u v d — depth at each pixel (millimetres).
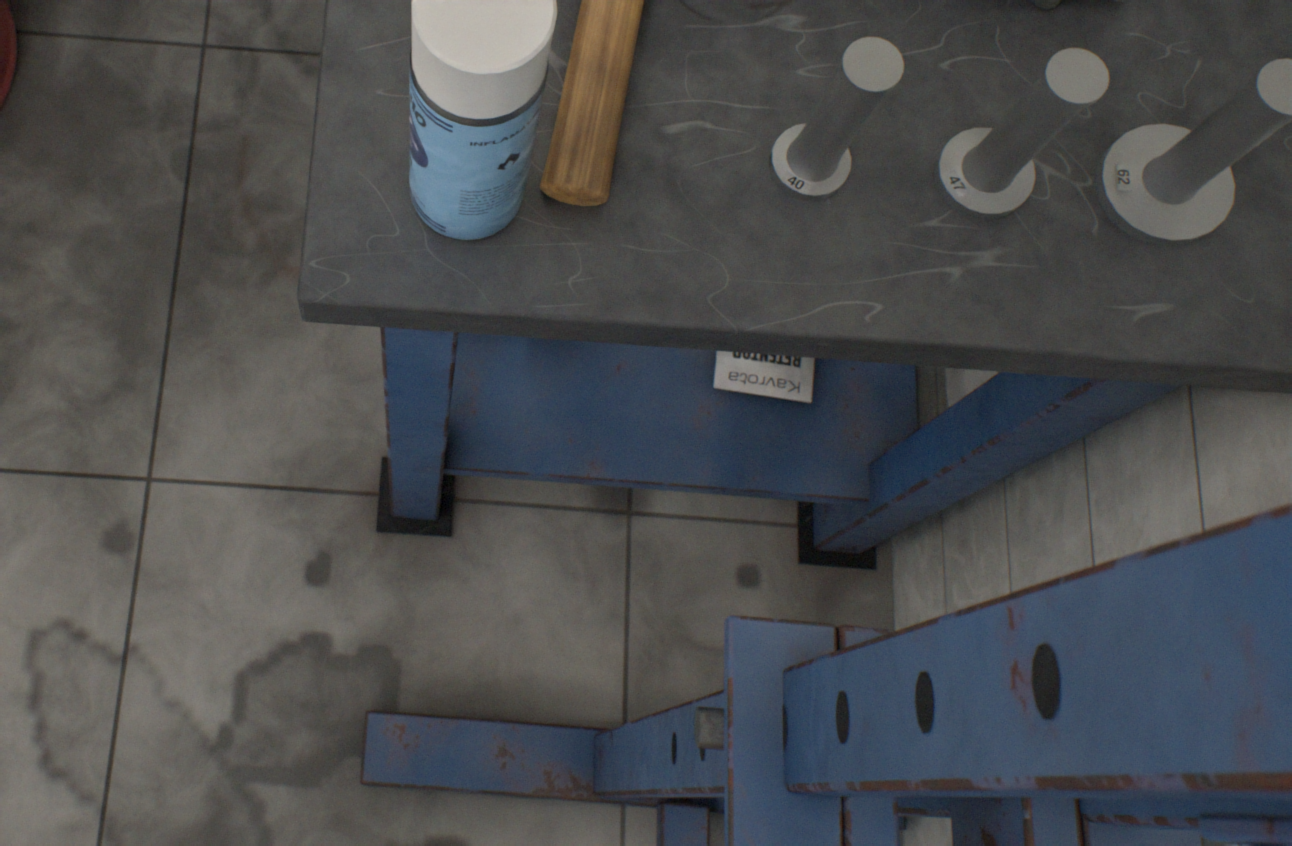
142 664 1480
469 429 1350
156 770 1453
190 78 1664
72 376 1563
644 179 823
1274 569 313
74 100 1653
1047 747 415
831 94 739
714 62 844
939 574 1383
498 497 1534
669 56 845
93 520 1520
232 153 1639
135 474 1534
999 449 1076
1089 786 392
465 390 1361
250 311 1587
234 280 1596
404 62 841
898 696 540
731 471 1343
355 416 1556
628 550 1521
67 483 1531
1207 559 338
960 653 482
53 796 1445
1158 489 991
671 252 811
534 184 821
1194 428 951
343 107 832
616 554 1519
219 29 1682
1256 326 804
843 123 747
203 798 1446
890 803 693
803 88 840
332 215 813
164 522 1521
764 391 1357
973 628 472
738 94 838
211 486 1532
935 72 844
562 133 806
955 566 1344
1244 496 892
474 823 1444
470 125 669
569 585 1509
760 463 1346
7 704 1468
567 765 1412
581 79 812
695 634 1498
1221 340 802
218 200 1622
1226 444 914
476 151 695
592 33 820
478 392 1360
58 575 1504
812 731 651
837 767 611
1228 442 912
